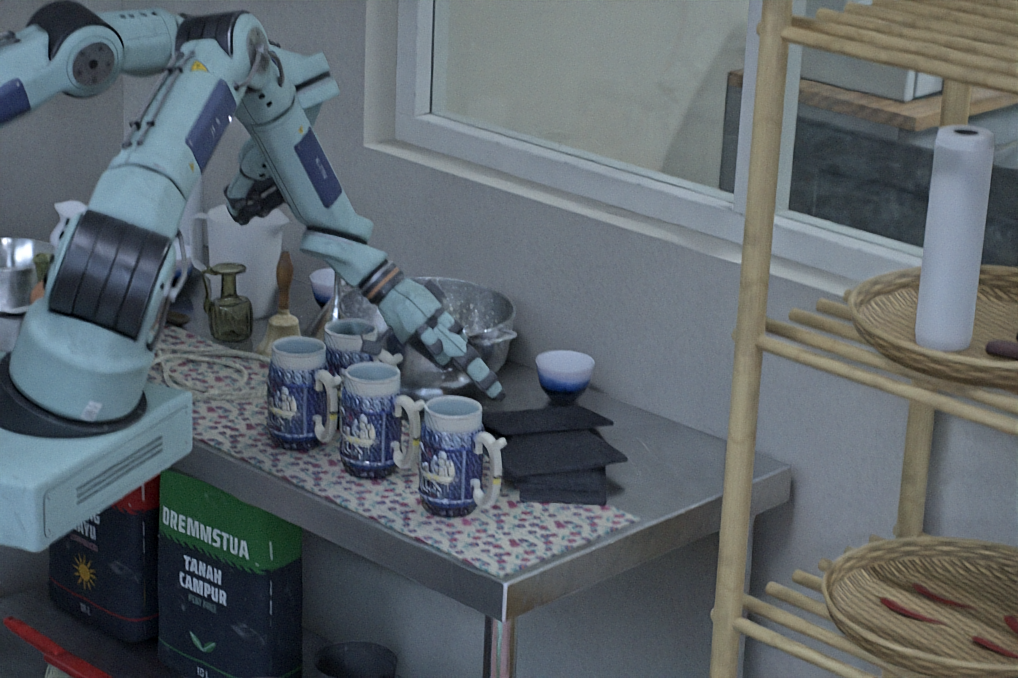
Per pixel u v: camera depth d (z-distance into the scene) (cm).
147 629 401.5
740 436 282.1
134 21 301.0
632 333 348.3
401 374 343.3
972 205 268.0
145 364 270.5
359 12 373.0
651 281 343.4
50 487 259.2
